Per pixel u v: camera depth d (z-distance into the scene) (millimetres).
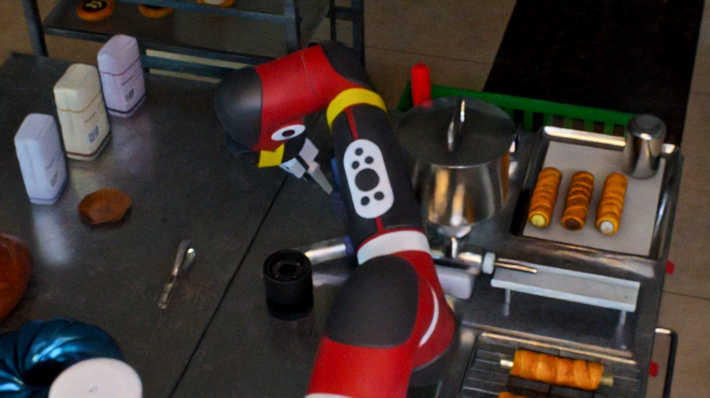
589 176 2250
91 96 2326
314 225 2234
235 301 2095
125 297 2109
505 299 2054
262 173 2348
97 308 2091
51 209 2286
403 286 1335
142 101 2520
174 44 2705
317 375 1308
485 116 1894
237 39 2731
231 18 2795
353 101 1607
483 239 2194
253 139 1697
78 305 2098
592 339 1995
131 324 2061
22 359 1893
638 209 2236
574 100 3920
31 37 2762
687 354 3110
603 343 1988
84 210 2276
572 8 4321
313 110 1680
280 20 2569
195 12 2818
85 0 2831
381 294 1325
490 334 1994
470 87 3987
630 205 2244
